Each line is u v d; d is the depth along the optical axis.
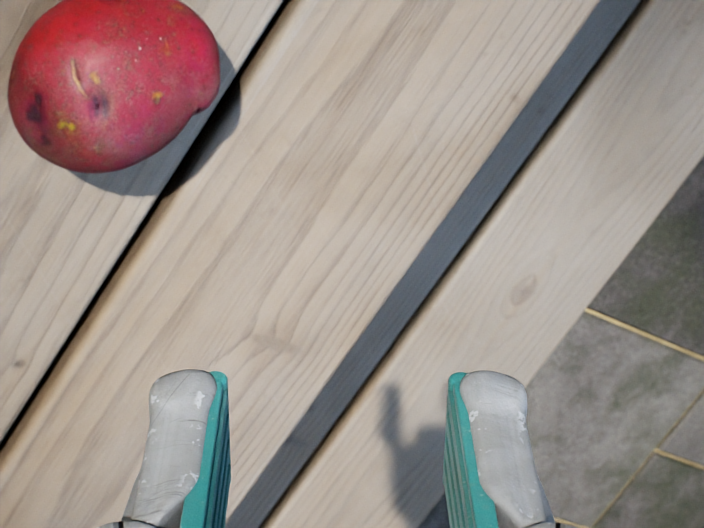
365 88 0.755
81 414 0.806
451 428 0.272
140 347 0.795
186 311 0.792
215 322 0.803
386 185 0.792
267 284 0.801
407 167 0.790
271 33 0.731
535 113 1.186
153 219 0.764
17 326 0.762
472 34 0.759
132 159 0.654
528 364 1.333
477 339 1.296
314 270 0.806
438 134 0.785
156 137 0.651
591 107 1.202
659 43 1.190
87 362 0.789
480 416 0.266
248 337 0.816
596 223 1.270
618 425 2.103
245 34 0.716
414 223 0.812
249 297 0.801
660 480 2.199
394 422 1.316
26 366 0.777
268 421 0.853
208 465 0.255
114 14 0.639
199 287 0.787
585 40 1.165
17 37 0.678
